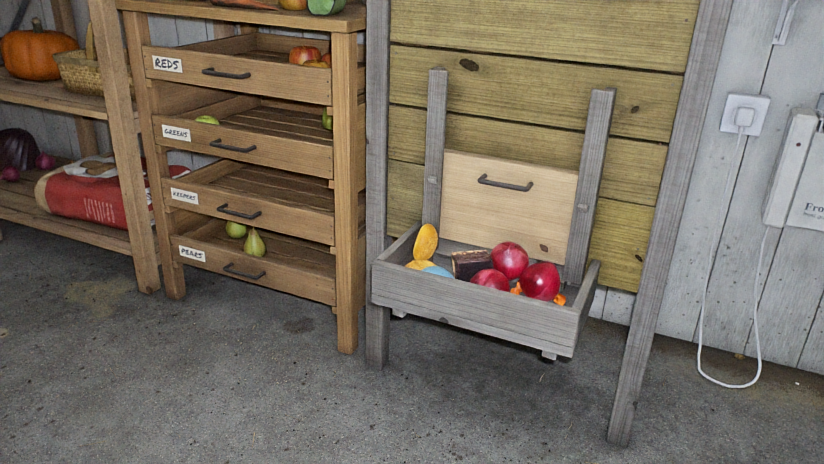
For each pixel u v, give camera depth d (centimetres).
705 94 100.4
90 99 172.2
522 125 116.1
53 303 175.1
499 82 114.8
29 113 245.2
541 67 110.7
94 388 143.9
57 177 191.4
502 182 115.9
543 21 107.6
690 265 160.7
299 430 134.0
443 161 122.3
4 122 253.8
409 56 120.1
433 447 130.9
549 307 104.0
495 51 112.9
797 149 131.4
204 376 149.0
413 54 119.6
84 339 160.6
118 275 190.2
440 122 118.5
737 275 156.7
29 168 231.1
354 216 143.7
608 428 132.2
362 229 158.0
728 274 157.6
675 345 166.9
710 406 145.4
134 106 167.2
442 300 112.5
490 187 120.7
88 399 140.5
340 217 142.7
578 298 106.7
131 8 143.3
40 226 190.3
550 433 135.7
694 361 160.8
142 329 165.4
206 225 180.3
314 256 175.1
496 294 107.3
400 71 122.1
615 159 111.4
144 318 170.0
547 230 119.2
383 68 122.0
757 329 152.0
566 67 108.9
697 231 156.7
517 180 117.9
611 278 120.2
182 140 154.1
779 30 133.4
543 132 114.9
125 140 161.3
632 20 101.8
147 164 162.1
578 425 138.2
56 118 239.8
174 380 147.3
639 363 123.3
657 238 112.4
